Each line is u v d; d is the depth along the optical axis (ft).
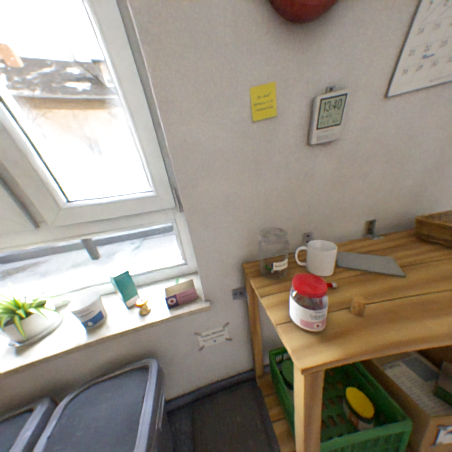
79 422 1.927
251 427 2.871
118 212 2.418
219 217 2.016
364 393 2.679
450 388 2.736
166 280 3.050
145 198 2.412
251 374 3.309
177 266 3.045
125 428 1.861
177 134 1.614
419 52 1.769
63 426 1.938
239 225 2.111
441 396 2.620
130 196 2.390
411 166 2.251
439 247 2.147
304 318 1.305
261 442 2.748
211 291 2.434
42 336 2.388
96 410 1.963
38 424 2.054
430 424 2.159
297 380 1.319
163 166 2.300
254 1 1.423
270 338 3.098
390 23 1.661
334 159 2.019
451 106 2.052
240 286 2.506
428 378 2.821
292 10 1.408
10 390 2.355
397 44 1.728
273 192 2.028
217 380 3.234
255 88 1.602
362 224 2.477
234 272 2.384
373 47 1.694
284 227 2.253
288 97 1.686
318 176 2.062
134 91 1.980
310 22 1.534
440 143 2.200
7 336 2.246
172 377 2.948
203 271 2.274
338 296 1.633
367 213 2.417
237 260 2.314
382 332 1.331
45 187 2.172
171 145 1.638
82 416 1.952
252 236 2.211
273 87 1.630
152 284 3.007
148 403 1.971
